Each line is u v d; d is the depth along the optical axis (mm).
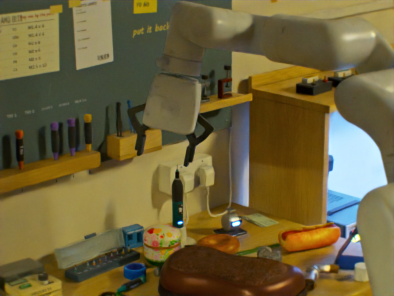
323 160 2614
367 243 1669
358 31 1793
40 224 2388
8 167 2273
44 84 2296
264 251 2396
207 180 2639
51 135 2308
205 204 2755
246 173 2842
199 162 2647
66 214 2435
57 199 2408
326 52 1759
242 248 2499
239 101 2622
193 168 2636
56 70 2311
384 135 1691
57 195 2406
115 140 2429
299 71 2859
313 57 1780
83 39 2345
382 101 1679
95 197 2487
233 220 2563
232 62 2719
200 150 2702
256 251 2472
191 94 2021
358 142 3169
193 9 1966
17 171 2253
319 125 2600
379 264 1654
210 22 1919
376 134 1701
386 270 1646
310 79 2687
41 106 2302
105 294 2195
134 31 2445
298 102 2632
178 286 2165
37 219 2379
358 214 1680
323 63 1775
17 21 2213
